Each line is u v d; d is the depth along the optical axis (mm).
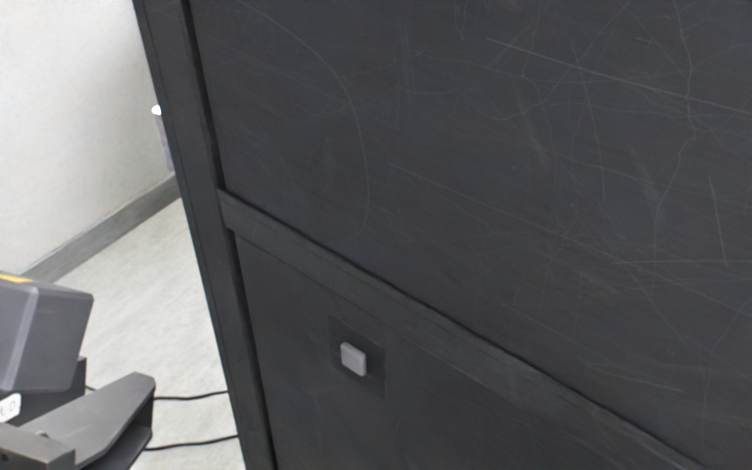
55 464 280
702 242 405
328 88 518
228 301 785
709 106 362
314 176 583
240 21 537
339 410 773
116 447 345
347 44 485
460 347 580
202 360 1778
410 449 725
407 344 630
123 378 357
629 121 391
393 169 523
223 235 715
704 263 411
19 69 1655
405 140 500
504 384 572
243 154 627
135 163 1998
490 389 593
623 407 512
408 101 479
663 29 355
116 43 1808
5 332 236
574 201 441
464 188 490
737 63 344
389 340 644
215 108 615
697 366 453
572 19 380
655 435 508
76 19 1707
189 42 587
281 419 876
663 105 376
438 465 709
